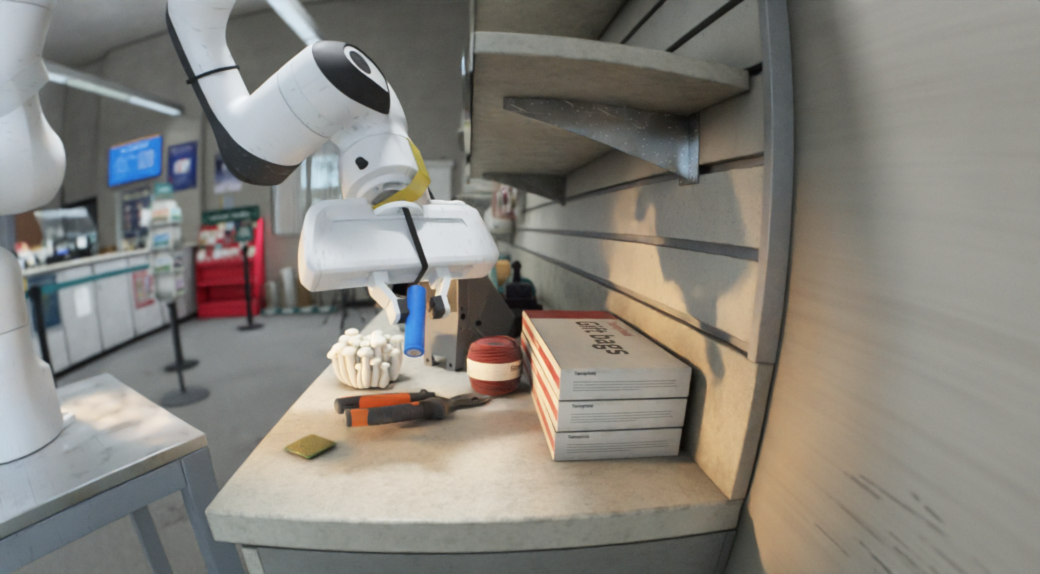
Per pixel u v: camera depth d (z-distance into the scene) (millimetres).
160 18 4059
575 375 422
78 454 359
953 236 163
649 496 386
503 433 506
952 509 165
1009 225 127
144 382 3114
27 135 280
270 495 363
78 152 4911
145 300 4522
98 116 4803
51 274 2866
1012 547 123
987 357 148
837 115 235
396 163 420
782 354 330
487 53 279
